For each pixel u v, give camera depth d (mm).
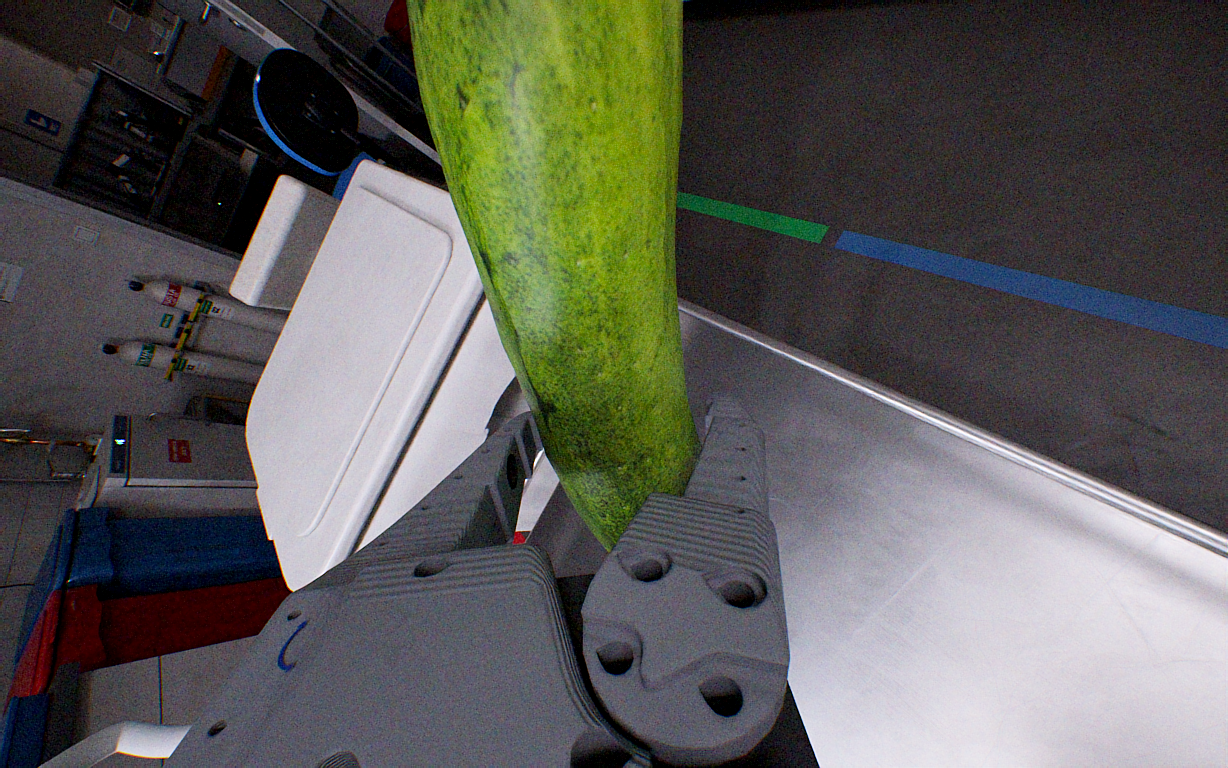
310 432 486
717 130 1391
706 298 1274
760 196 1247
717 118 1402
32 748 990
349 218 568
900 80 1092
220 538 1854
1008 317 865
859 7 1202
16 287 2127
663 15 61
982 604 194
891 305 990
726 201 1310
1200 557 163
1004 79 962
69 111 4128
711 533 52
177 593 1562
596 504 100
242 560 1819
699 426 292
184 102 5497
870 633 214
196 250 2497
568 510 340
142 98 4329
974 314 898
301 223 691
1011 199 905
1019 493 195
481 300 410
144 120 3977
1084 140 859
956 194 965
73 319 2303
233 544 1863
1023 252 874
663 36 63
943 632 199
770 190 1233
